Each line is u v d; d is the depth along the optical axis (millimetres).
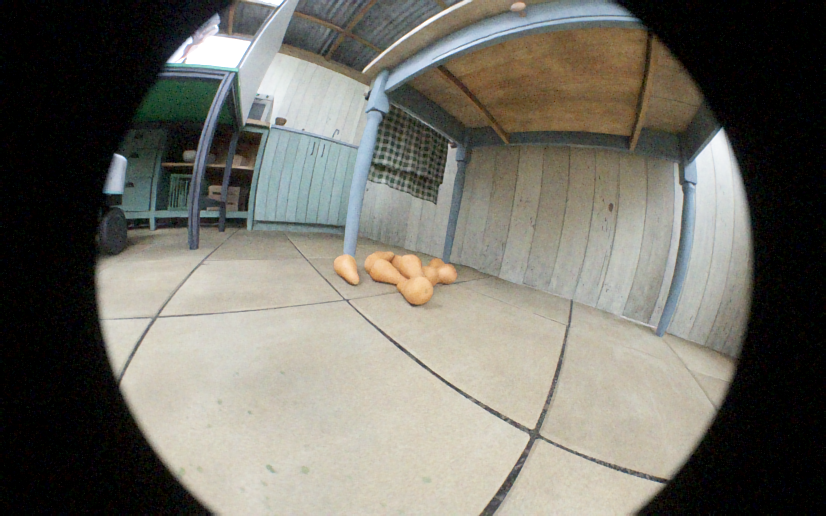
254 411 102
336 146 1457
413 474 93
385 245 1421
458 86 428
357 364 215
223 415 80
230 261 441
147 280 159
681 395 98
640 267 456
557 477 76
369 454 104
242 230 1098
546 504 54
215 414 75
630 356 254
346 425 127
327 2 550
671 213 340
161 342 92
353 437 117
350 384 179
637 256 465
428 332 326
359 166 550
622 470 54
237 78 337
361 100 1884
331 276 521
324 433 112
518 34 185
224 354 144
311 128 1631
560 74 264
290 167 1242
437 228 1162
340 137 1912
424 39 317
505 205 862
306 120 1552
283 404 125
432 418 154
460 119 783
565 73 253
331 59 1390
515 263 844
